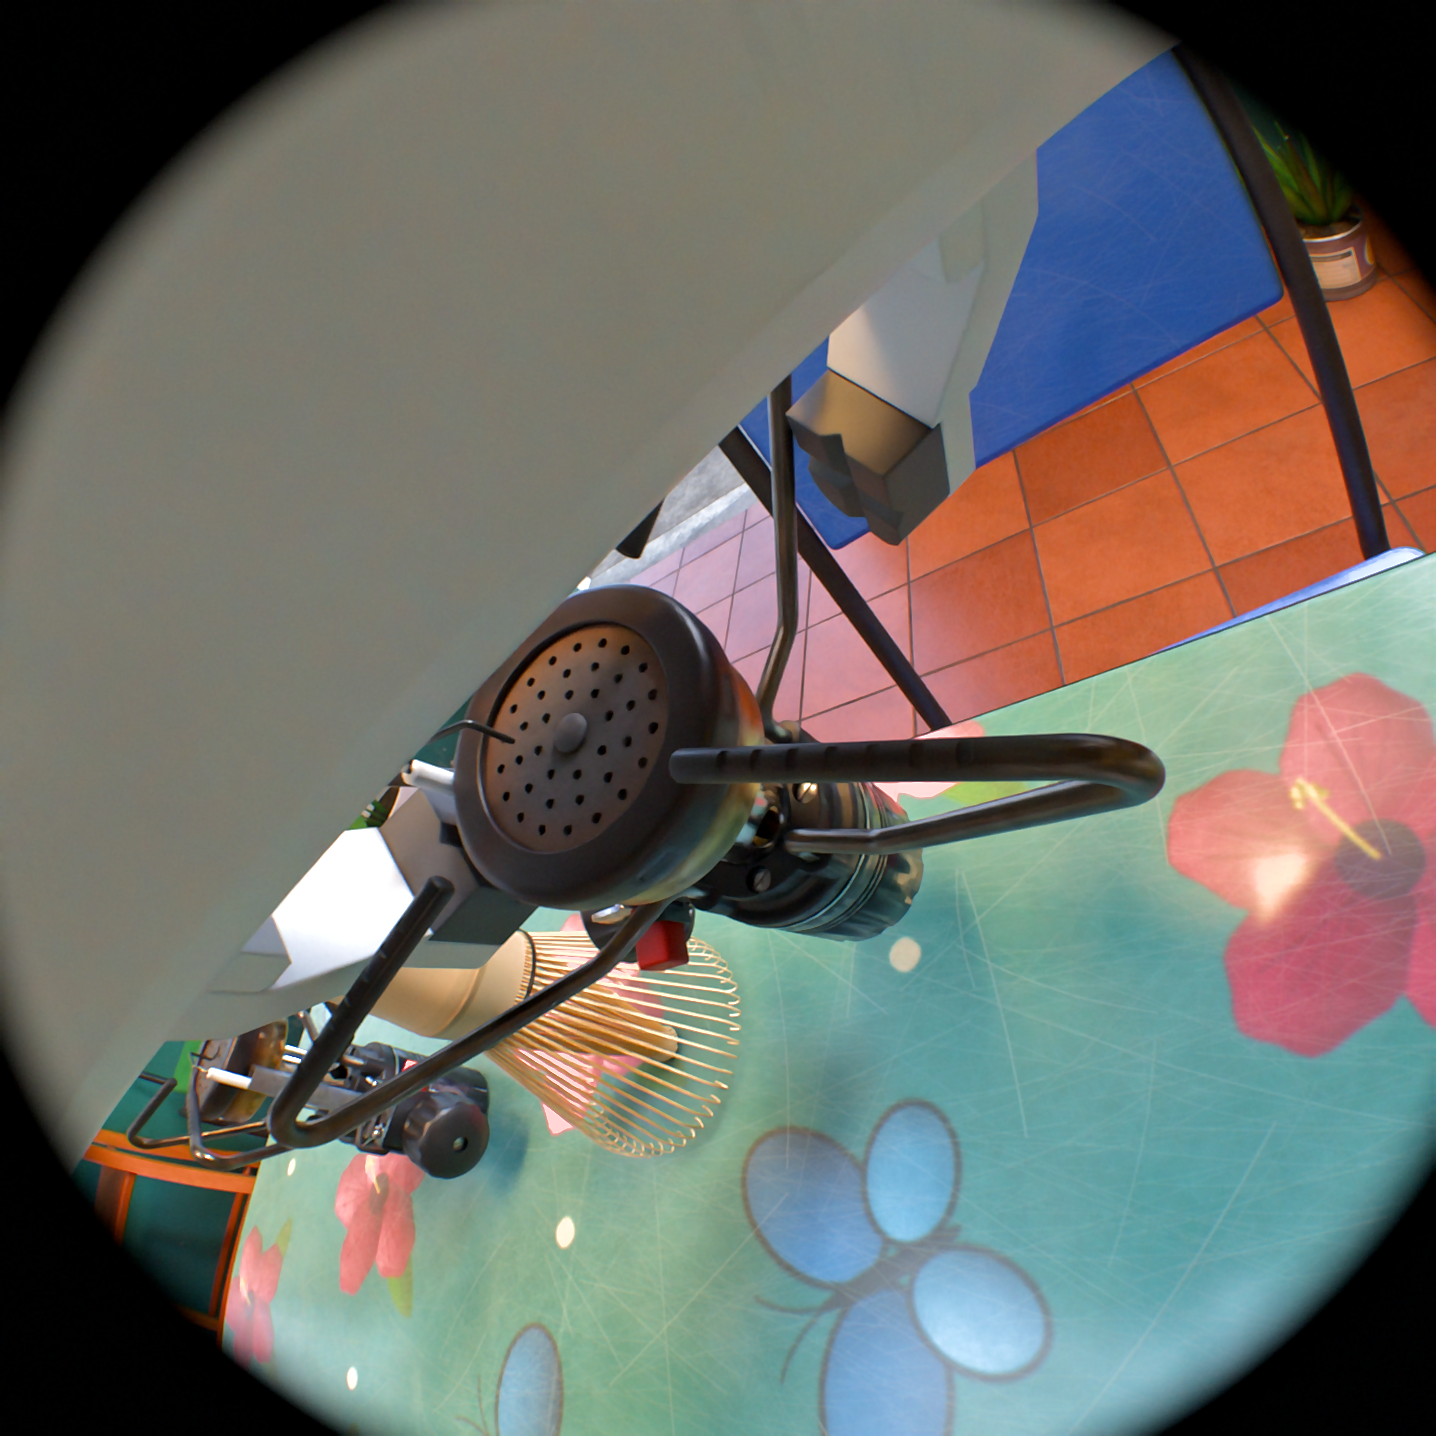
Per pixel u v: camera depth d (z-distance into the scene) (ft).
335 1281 0.794
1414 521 2.652
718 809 0.239
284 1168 1.021
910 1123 0.481
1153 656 0.545
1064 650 3.557
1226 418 3.585
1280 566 2.995
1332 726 0.429
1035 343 1.247
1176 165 1.010
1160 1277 0.342
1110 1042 0.427
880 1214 0.459
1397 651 0.421
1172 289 1.141
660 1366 0.491
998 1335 0.375
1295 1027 0.364
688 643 0.241
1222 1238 0.333
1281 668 0.470
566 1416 0.510
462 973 0.473
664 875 0.238
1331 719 0.432
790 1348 0.444
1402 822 0.376
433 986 0.460
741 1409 0.437
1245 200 1.021
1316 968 0.372
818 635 4.934
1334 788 0.411
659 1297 0.525
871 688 4.322
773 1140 0.540
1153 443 3.842
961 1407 0.362
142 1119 0.623
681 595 6.592
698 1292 0.508
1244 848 0.432
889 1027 0.529
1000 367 1.286
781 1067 0.571
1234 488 3.349
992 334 0.242
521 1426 0.528
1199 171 1.007
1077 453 4.199
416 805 0.293
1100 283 1.159
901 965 0.550
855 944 0.587
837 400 0.282
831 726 4.378
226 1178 3.953
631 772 0.240
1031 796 0.193
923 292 0.234
